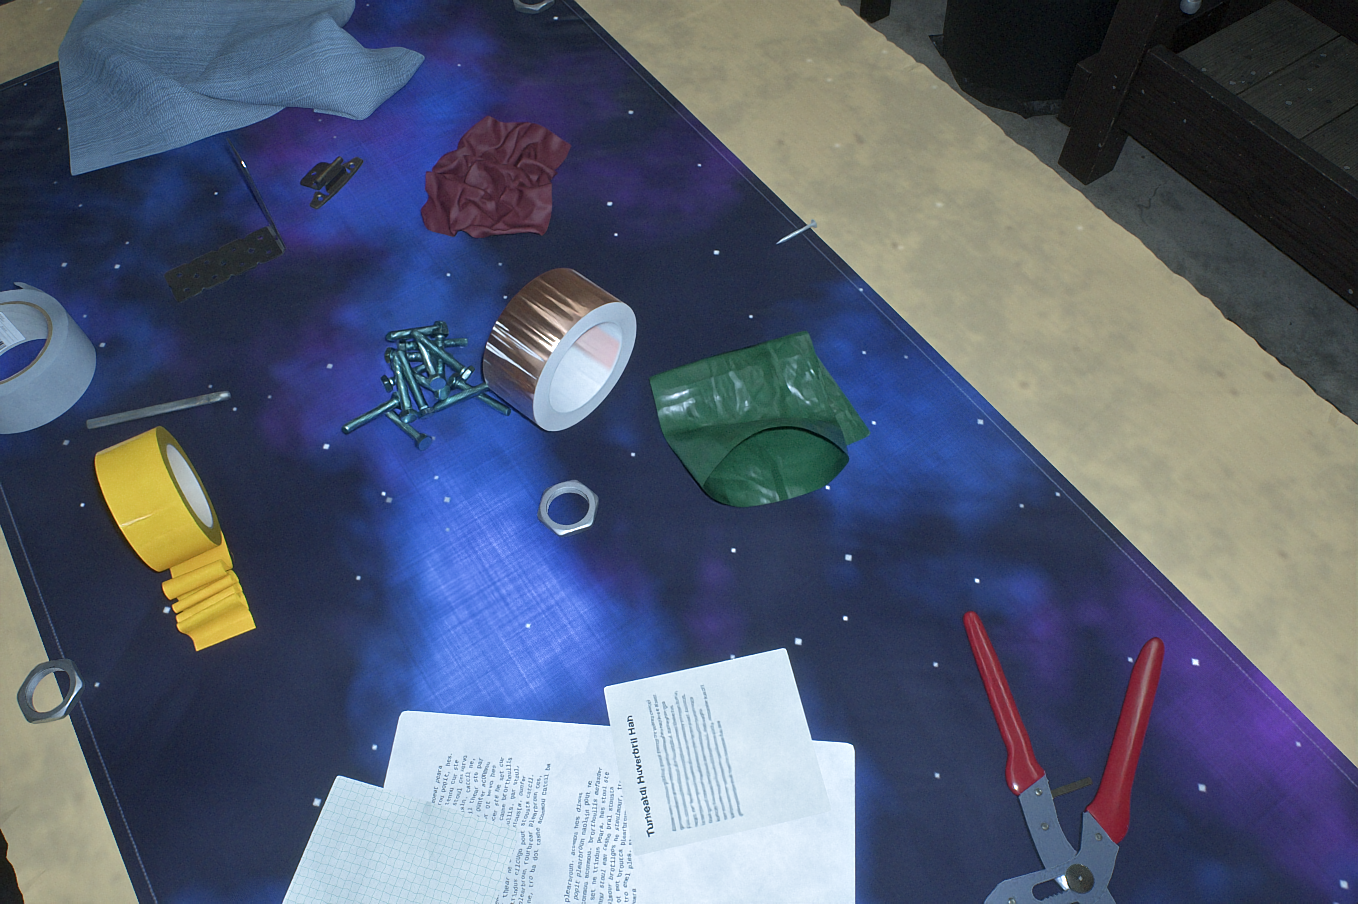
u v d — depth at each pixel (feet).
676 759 2.115
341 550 2.384
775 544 2.372
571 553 2.370
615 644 2.252
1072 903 1.958
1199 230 6.945
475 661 2.238
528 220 2.908
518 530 2.403
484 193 2.938
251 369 2.664
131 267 2.860
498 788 2.092
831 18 3.382
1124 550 2.347
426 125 3.139
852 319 2.712
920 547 2.361
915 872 1.994
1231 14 7.073
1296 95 6.251
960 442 2.507
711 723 2.154
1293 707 2.147
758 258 2.829
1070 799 2.060
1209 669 2.195
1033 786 2.053
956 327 2.698
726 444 2.330
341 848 2.034
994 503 2.417
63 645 2.272
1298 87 6.290
